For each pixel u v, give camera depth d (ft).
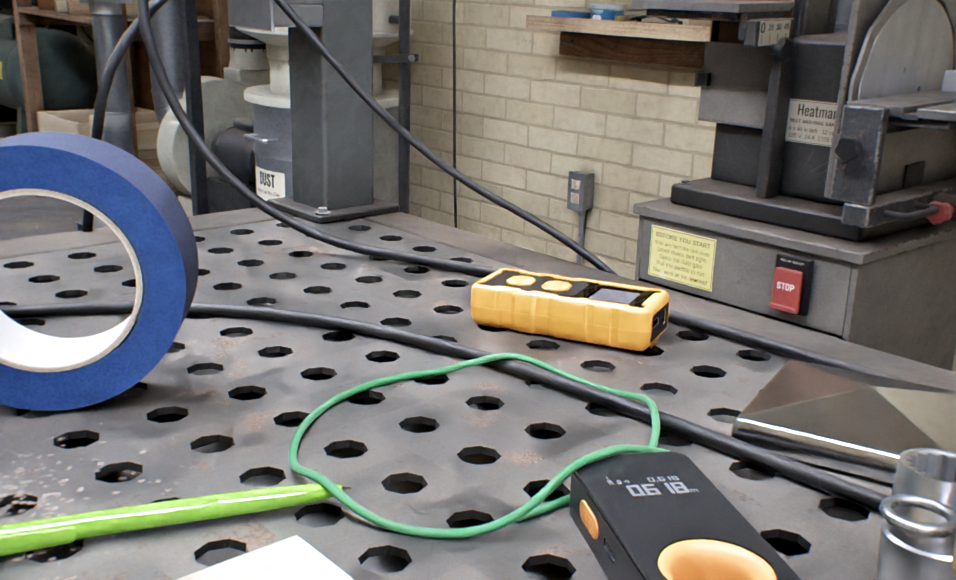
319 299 2.152
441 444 1.516
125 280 2.241
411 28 11.680
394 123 2.411
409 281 2.292
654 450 1.384
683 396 1.715
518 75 10.584
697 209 6.792
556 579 1.788
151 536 1.264
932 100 5.843
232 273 2.313
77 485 1.381
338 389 1.701
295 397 1.666
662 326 1.952
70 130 14.793
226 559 2.030
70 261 2.366
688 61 8.993
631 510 1.207
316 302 2.133
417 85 11.771
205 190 11.883
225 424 1.564
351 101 2.797
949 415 1.540
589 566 1.222
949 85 6.229
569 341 1.950
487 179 11.183
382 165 10.573
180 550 1.235
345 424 1.573
